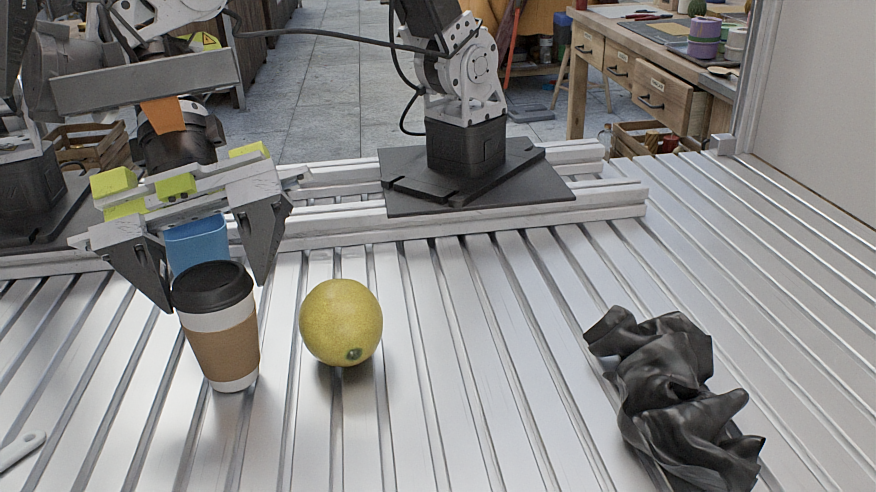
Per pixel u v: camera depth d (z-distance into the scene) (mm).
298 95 4767
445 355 578
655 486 442
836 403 503
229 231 737
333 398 549
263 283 509
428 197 762
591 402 517
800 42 848
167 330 629
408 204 757
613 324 568
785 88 889
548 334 599
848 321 597
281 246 756
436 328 615
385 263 729
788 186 870
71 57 469
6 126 702
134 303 675
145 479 464
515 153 864
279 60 5885
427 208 745
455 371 558
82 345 613
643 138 2727
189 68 443
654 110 1771
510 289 670
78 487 467
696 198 847
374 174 890
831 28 789
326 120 4188
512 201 753
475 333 605
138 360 608
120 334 626
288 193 529
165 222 514
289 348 596
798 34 850
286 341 606
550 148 920
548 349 582
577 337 613
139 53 520
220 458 480
